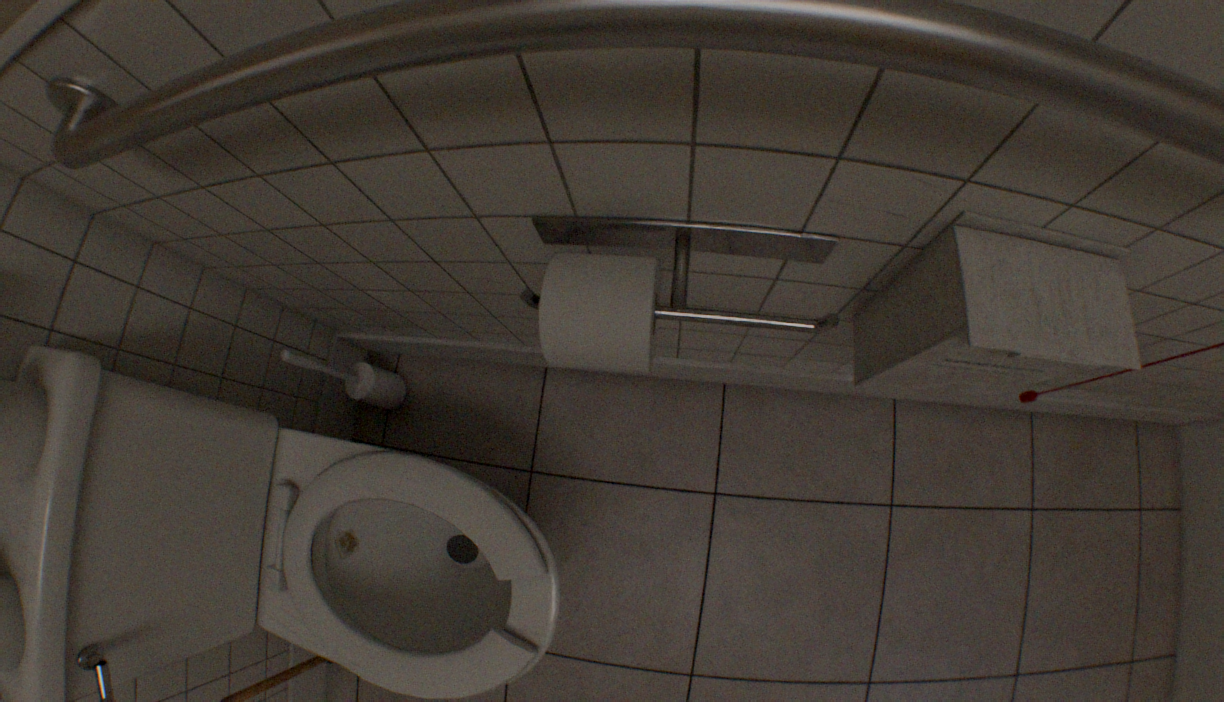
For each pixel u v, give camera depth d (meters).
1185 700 0.574
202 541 0.488
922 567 0.842
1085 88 0.109
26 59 0.169
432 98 0.265
